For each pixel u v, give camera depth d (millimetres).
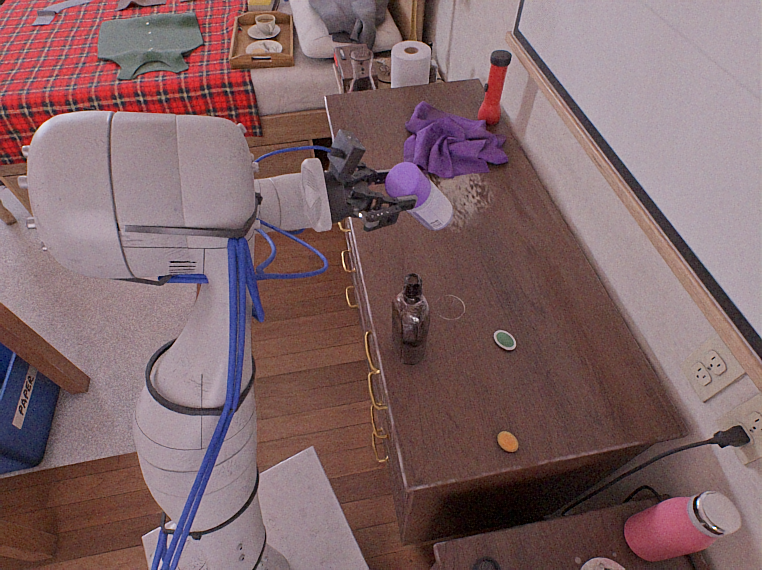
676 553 687
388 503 1489
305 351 1823
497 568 726
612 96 831
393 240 1011
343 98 1346
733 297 645
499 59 1121
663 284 799
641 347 884
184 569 456
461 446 743
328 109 1313
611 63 820
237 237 254
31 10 2336
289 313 1930
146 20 2204
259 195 290
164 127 238
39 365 1533
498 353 843
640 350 845
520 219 1046
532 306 904
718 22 604
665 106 713
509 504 1089
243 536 425
